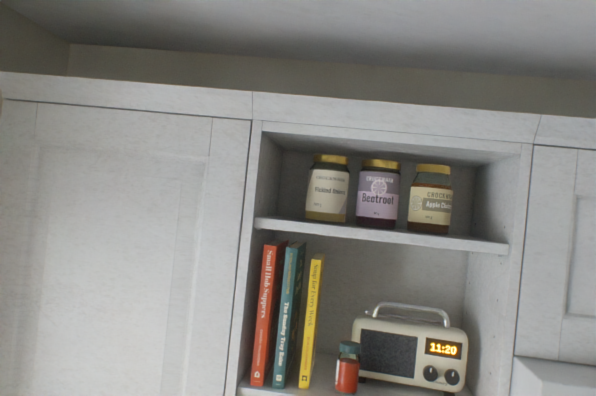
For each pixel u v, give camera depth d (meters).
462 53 1.062
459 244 0.883
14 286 0.956
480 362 0.979
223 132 0.919
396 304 1.014
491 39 0.964
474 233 1.123
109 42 1.252
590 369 0.827
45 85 0.942
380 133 0.889
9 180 0.962
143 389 0.927
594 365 0.849
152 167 0.938
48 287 0.950
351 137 0.894
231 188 0.916
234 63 1.250
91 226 0.944
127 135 0.939
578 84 1.162
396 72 1.207
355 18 0.929
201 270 0.919
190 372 0.917
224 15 0.983
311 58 1.210
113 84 0.921
